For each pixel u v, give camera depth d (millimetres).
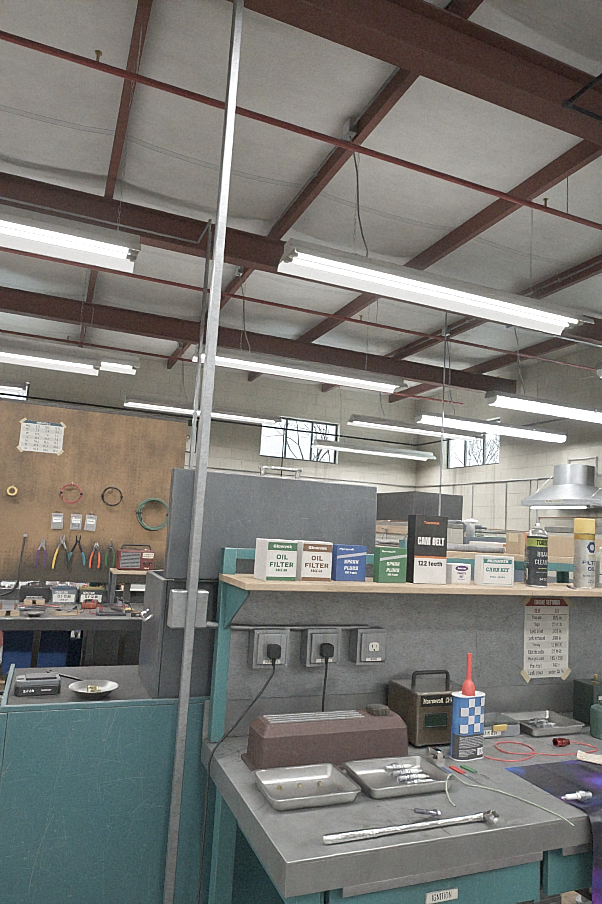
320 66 3649
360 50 3015
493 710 2030
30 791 1542
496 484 10249
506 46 3254
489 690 2030
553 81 3408
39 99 4088
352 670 1840
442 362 9721
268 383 11476
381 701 1877
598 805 1373
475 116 3994
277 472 11399
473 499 10768
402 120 4102
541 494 8498
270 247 5685
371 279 4127
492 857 1238
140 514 4447
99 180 5103
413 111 4005
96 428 4437
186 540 1722
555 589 1864
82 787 1589
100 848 1593
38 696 1675
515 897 1303
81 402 10184
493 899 1282
